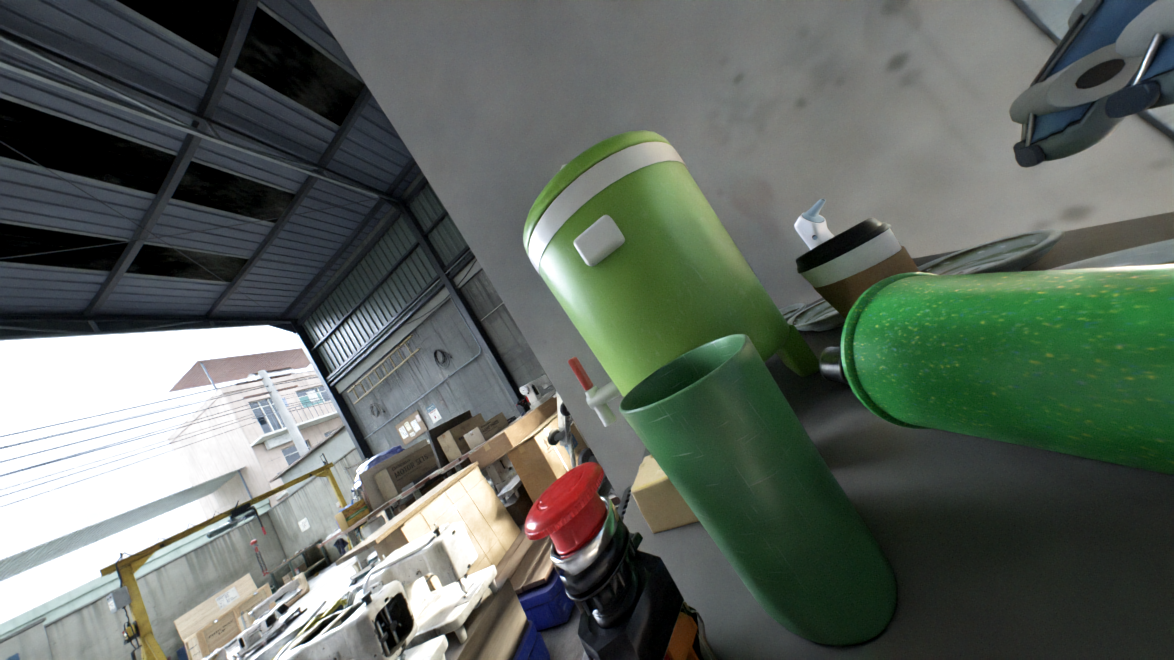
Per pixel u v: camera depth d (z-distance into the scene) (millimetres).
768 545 100
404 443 6653
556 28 676
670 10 593
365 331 6709
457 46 770
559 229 248
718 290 227
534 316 780
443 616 1025
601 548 102
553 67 687
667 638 103
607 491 802
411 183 5772
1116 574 92
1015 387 101
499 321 5407
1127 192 442
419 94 829
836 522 101
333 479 7115
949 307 117
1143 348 86
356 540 4176
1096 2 179
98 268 5037
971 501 118
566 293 275
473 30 749
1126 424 90
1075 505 106
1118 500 104
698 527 174
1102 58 175
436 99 812
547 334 771
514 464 1902
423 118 835
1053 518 105
